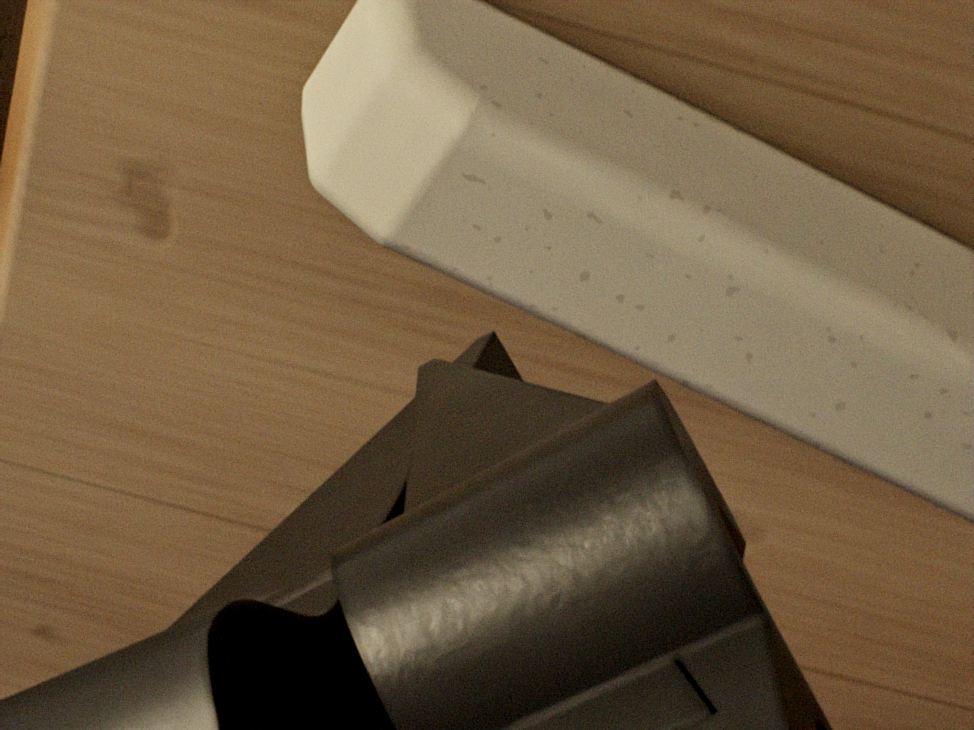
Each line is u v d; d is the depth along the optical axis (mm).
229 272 278
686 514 119
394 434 179
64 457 305
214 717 126
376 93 234
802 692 119
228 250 276
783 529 297
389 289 277
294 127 262
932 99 247
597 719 119
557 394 163
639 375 281
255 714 130
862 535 295
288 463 300
